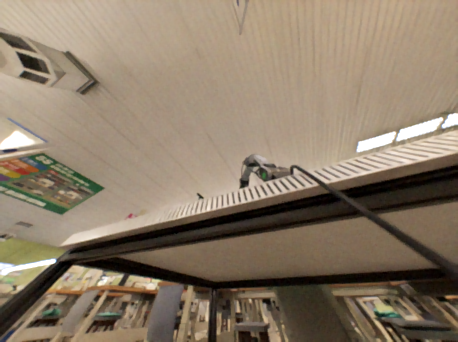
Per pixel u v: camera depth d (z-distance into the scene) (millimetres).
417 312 1778
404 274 588
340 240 331
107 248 288
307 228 281
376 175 152
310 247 370
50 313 1966
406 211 231
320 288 742
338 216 170
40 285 286
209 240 227
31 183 3853
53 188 4220
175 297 1003
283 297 764
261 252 404
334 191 116
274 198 184
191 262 493
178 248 376
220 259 463
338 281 645
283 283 721
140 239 281
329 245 358
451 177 146
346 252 404
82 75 2765
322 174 181
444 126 3771
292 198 184
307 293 732
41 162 4244
